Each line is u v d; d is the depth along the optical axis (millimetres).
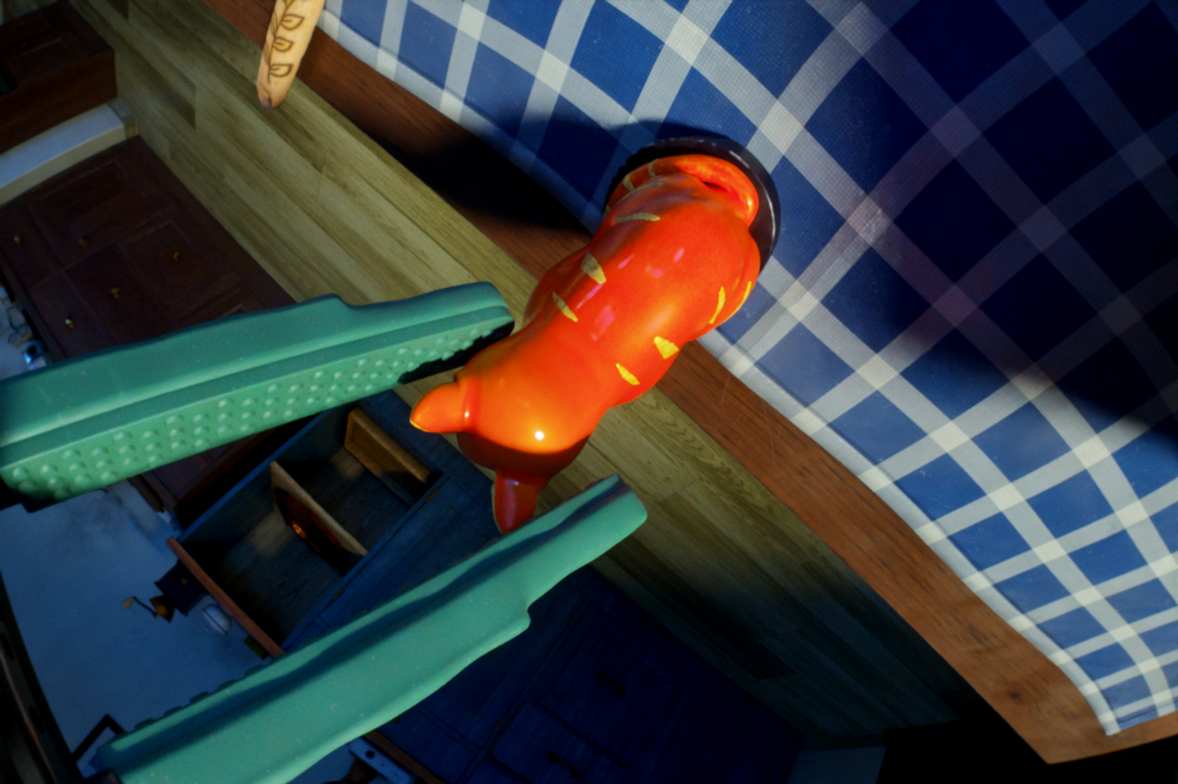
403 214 1361
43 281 1461
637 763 1620
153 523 1723
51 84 1480
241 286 1833
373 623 72
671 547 1607
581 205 197
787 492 229
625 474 1515
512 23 166
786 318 182
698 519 1470
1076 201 111
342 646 68
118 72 1722
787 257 169
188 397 74
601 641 1788
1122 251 109
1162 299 108
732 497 1354
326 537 1704
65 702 1278
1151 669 164
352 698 65
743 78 143
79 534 1562
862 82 127
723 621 1707
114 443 67
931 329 156
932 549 202
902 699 1483
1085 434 142
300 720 60
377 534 2095
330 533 1635
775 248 170
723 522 1425
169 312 1661
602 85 166
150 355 73
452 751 1419
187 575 1354
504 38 171
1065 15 87
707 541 1506
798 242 165
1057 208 116
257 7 214
